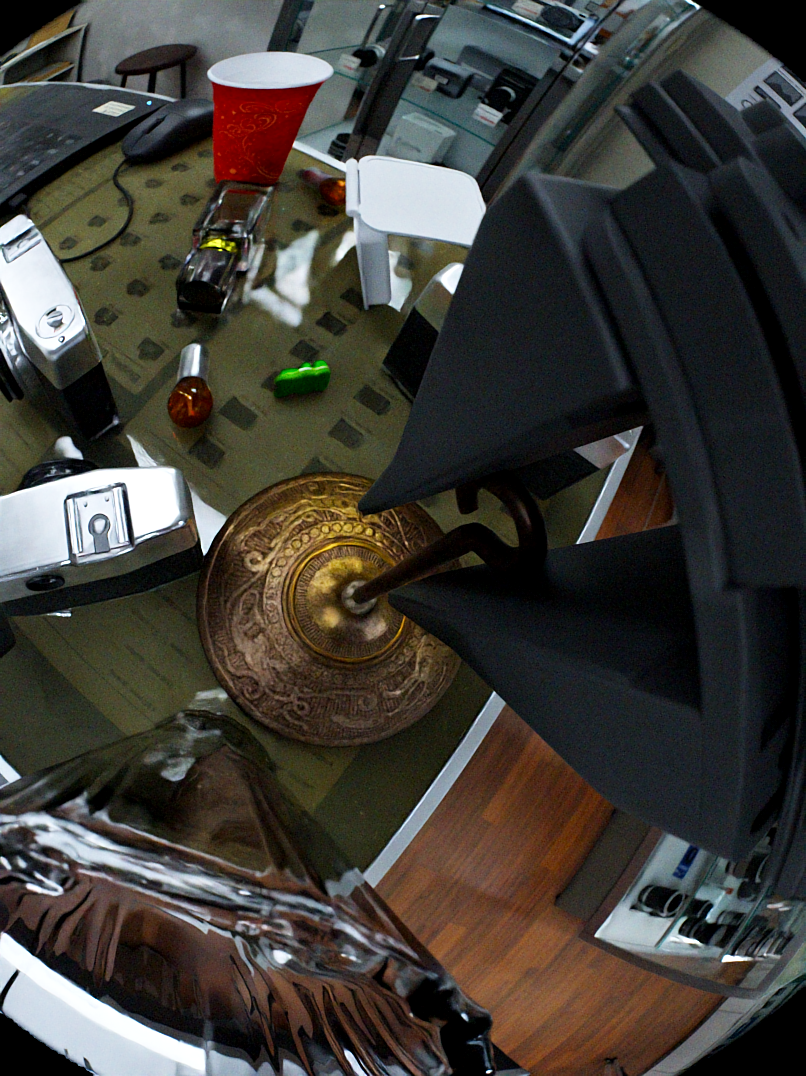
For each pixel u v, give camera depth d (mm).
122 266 252
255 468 248
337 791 222
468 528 99
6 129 225
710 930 674
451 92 689
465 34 678
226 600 197
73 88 260
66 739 189
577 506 298
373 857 217
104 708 200
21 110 235
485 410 52
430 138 964
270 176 281
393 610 201
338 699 196
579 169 1096
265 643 192
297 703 193
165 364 247
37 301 149
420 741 239
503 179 700
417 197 229
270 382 261
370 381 278
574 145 873
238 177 270
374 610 194
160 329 250
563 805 1205
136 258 256
